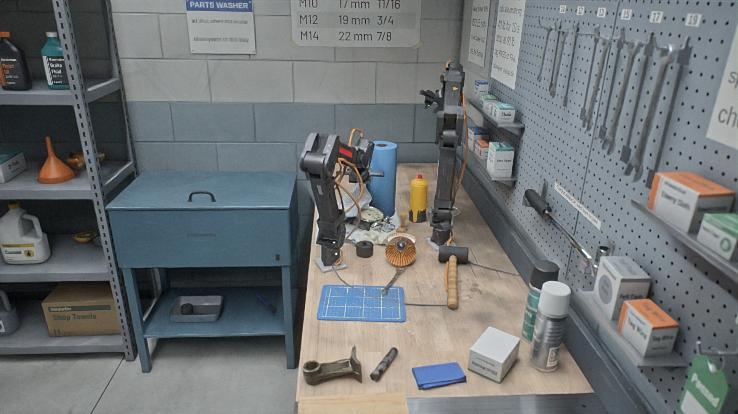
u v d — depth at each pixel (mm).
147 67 2399
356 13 2364
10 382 2380
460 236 1857
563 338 1296
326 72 2460
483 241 1824
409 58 2459
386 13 2373
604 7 1077
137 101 2456
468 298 1481
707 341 781
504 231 1752
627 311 874
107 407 2252
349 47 2422
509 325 1364
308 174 1442
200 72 2423
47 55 2052
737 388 723
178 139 2541
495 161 1594
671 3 861
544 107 1392
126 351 2506
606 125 1071
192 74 2424
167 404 2275
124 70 2398
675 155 853
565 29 1190
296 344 2679
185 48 2377
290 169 2638
